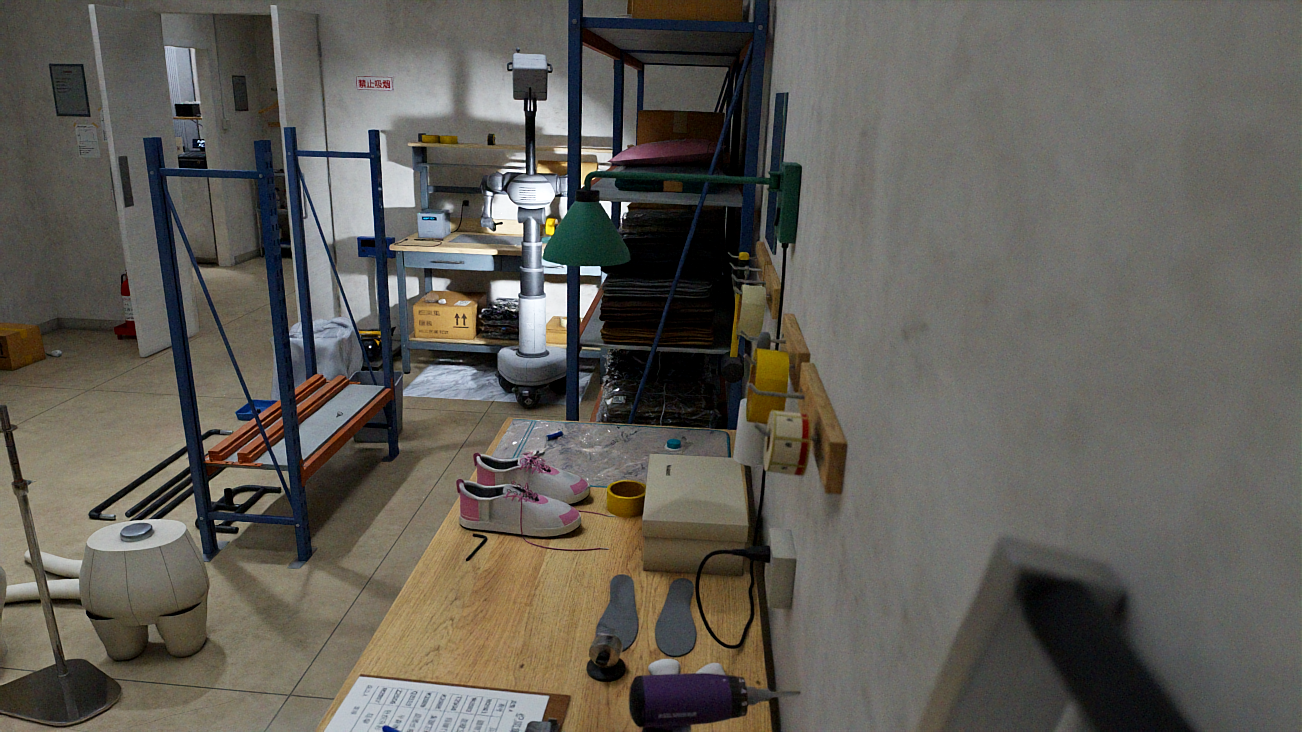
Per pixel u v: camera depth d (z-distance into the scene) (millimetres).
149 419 4304
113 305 5749
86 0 5125
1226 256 258
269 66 8260
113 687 2355
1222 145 262
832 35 1112
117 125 4860
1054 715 323
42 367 5021
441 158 5297
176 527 2480
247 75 8098
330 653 2573
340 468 3835
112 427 4185
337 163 5347
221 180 7757
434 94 5177
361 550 3160
